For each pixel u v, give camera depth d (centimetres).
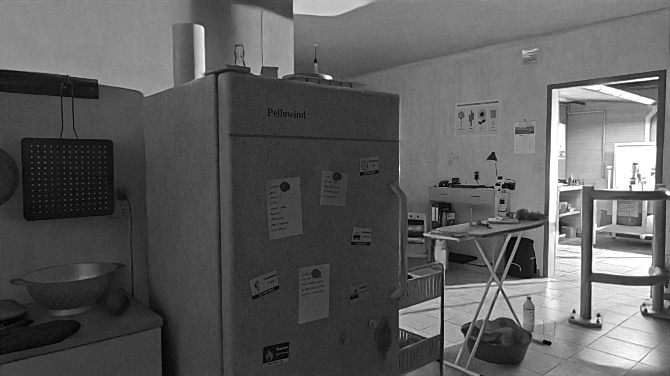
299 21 428.5
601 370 273.2
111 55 143.5
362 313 129.5
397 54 563.1
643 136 718.1
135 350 115.6
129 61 147.1
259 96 104.8
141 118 150.3
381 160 131.8
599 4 385.0
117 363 112.9
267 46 180.1
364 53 557.2
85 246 141.1
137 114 149.4
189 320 120.9
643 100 649.5
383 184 132.8
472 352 274.0
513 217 313.8
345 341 123.4
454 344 312.8
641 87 715.3
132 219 149.8
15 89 126.6
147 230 144.5
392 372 138.9
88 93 138.4
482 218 544.2
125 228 148.5
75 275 135.8
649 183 694.8
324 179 118.2
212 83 104.7
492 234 259.4
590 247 349.6
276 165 108.6
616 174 725.7
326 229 119.5
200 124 110.5
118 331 112.4
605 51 436.7
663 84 401.7
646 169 697.0
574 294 427.9
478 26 446.8
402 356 154.6
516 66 505.7
